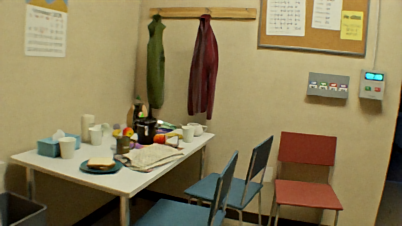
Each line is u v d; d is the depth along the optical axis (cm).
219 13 214.3
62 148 135.0
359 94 186.9
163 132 209.3
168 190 249.8
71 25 165.1
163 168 138.2
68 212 179.9
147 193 257.0
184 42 228.1
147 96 233.7
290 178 214.5
